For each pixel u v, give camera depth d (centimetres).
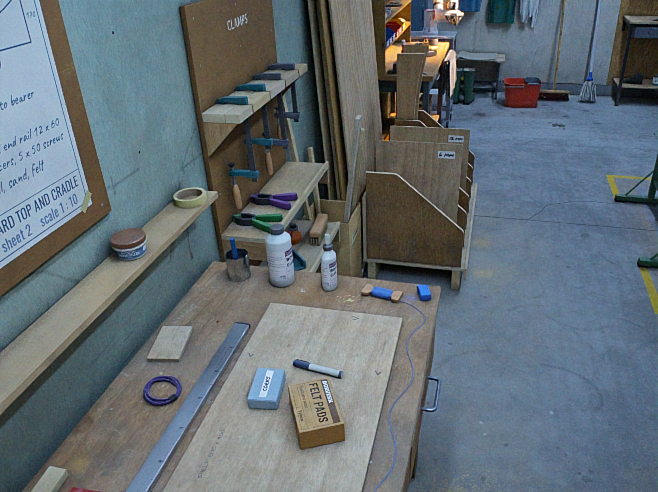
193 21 166.6
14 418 116.1
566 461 209.9
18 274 112.1
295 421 125.1
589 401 235.2
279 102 214.0
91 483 118.1
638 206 385.8
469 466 210.8
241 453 122.1
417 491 202.7
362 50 330.2
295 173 243.9
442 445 220.0
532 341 270.4
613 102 595.3
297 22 258.9
